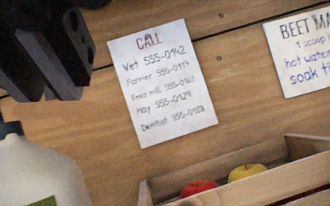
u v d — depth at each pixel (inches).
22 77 4.00
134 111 21.56
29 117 21.42
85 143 21.47
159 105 21.66
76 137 21.47
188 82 21.85
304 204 14.32
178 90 21.78
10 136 14.20
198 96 21.81
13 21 2.85
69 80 4.01
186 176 20.98
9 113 21.37
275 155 21.50
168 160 21.64
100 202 21.27
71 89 4.06
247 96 22.16
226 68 22.22
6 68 3.66
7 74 3.73
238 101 22.11
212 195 14.05
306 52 22.35
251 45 22.41
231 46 22.34
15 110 21.40
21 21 2.84
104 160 21.45
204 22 22.35
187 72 21.89
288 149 21.66
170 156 21.67
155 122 21.57
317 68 22.31
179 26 22.07
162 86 21.75
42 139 21.36
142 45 21.87
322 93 22.41
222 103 22.06
